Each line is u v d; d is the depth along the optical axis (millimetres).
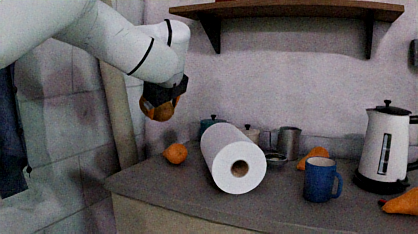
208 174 827
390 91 849
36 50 773
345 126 945
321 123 983
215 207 627
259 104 1076
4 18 197
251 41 1047
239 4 837
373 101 884
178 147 893
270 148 1063
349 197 644
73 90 940
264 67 1043
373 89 877
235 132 760
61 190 912
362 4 674
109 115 1121
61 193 912
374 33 839
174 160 884
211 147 735
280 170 854
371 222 513
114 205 800
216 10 907
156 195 689
